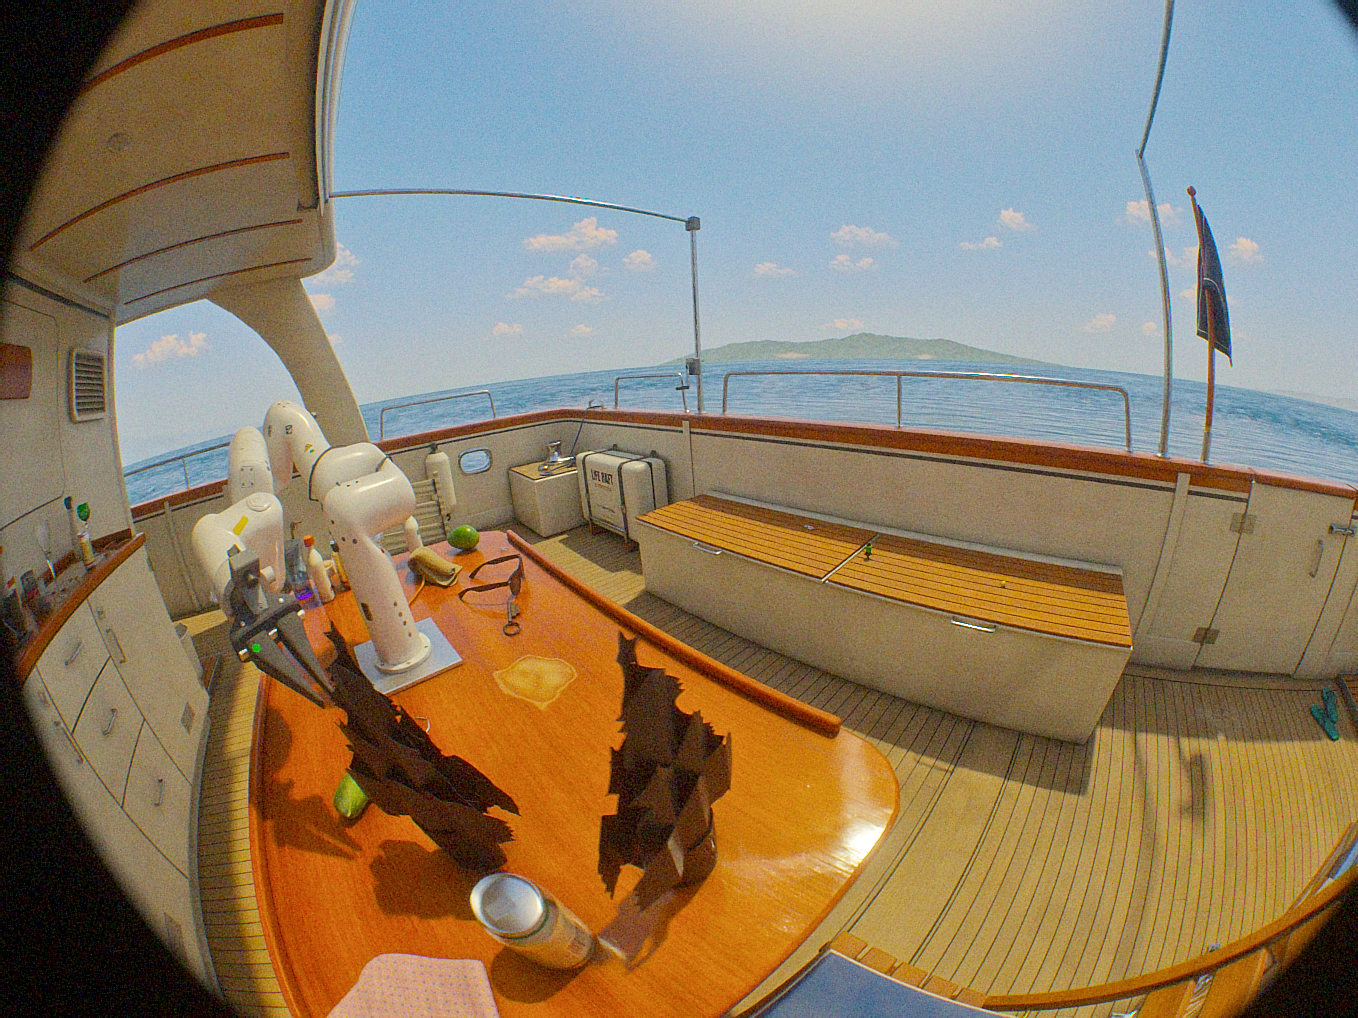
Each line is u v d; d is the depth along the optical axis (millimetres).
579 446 3610
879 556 1595
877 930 491
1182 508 963
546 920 138
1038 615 1037
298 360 1749
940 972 323
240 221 682
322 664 455
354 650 513
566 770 390
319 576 639
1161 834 376
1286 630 523
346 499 448
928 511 1743
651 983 139
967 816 771
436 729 408
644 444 2964
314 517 2042
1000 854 606
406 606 542
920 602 1240
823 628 1525
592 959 155
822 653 1549
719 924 207
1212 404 850
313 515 2036
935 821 788
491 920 122
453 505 2826
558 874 244
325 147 608
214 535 203
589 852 279
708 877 261
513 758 393
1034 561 1365
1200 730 613
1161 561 1035
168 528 938
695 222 2333
